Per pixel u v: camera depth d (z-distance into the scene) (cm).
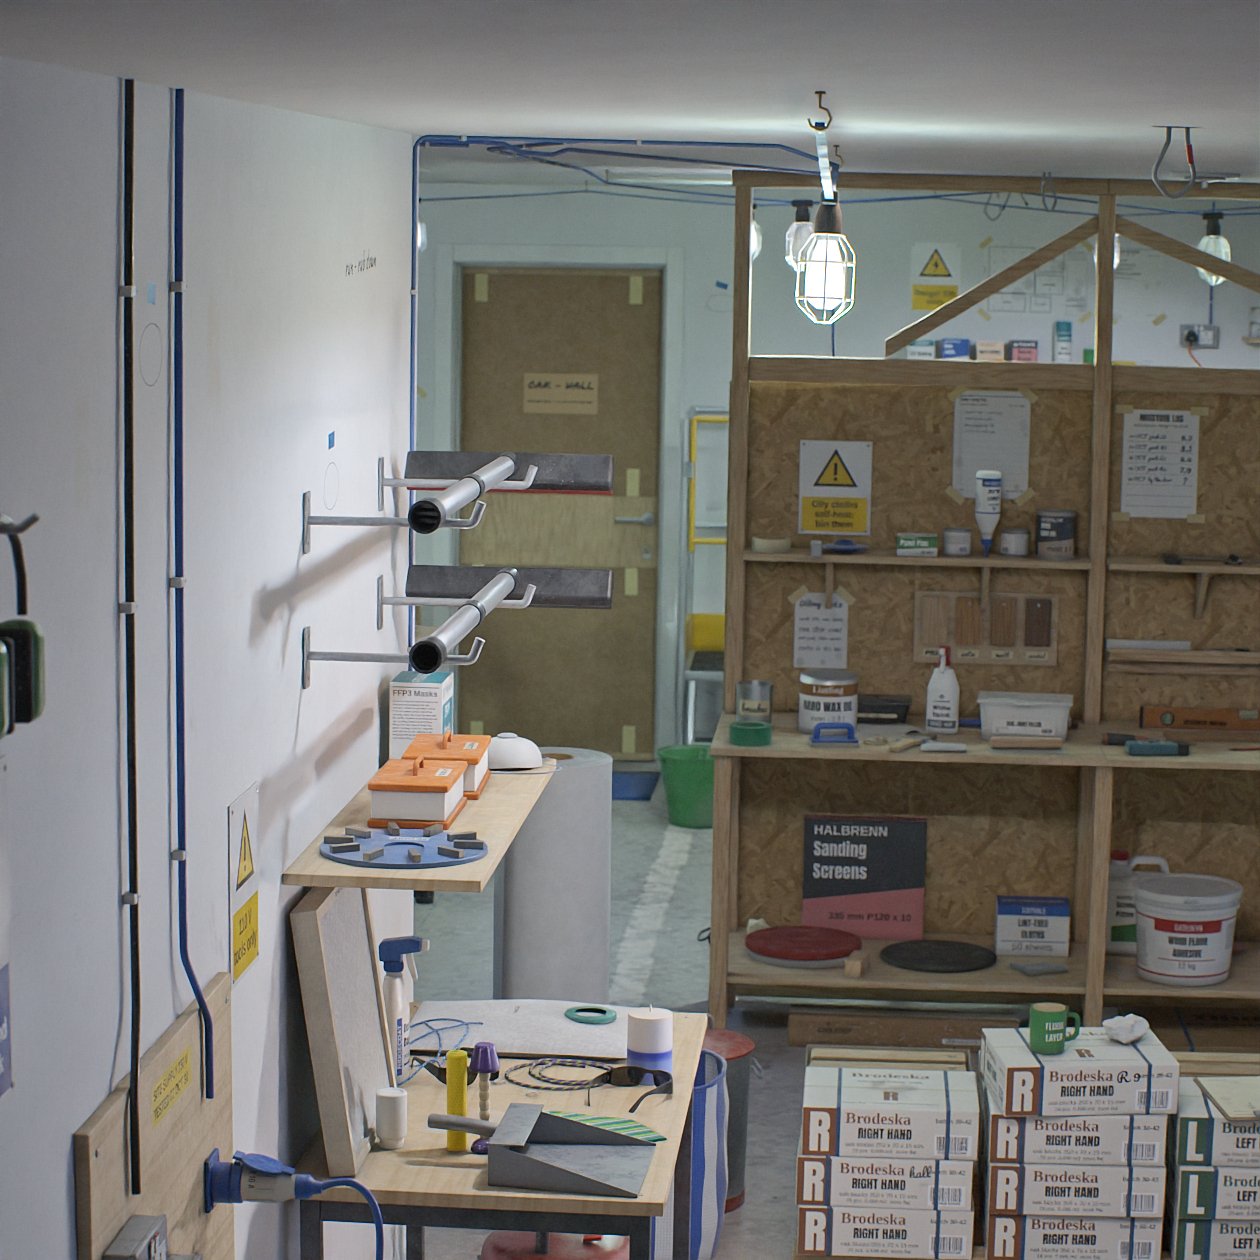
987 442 824.7
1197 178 695.5
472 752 487.5
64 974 311.1
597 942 670.4
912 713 836.8
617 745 1229.4
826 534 832.2
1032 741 782.9
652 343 1206.4
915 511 829.2
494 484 482.6
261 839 413.0
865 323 1187.4
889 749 776.7
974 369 817.0
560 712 1229.6
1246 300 1172.9
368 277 486.7
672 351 1194.0
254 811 406.1
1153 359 1179.3
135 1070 333.5
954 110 381.7
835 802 842.0
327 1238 470.9
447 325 1200.4
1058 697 800.8
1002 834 839.1
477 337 1212.2
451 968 884.6
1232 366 1176.9
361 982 459.7
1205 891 788.4
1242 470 819.8
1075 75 288.8
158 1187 347.4
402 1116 448.8
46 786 302.8
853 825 831.6
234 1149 398.8
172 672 357.4
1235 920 791.0
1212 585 824.7
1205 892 787.2
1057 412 822.2
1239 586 824.1
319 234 442.8
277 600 420.0
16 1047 293.3
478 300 1210.1
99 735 323.7
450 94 361.6
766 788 843.2
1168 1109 618.0
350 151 466.2
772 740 792.1
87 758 318.8
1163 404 819.3
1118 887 816.5
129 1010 339.5
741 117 423.7
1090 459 823.1
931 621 831.0
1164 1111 618.0
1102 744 792.9
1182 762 768.6
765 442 830.3
